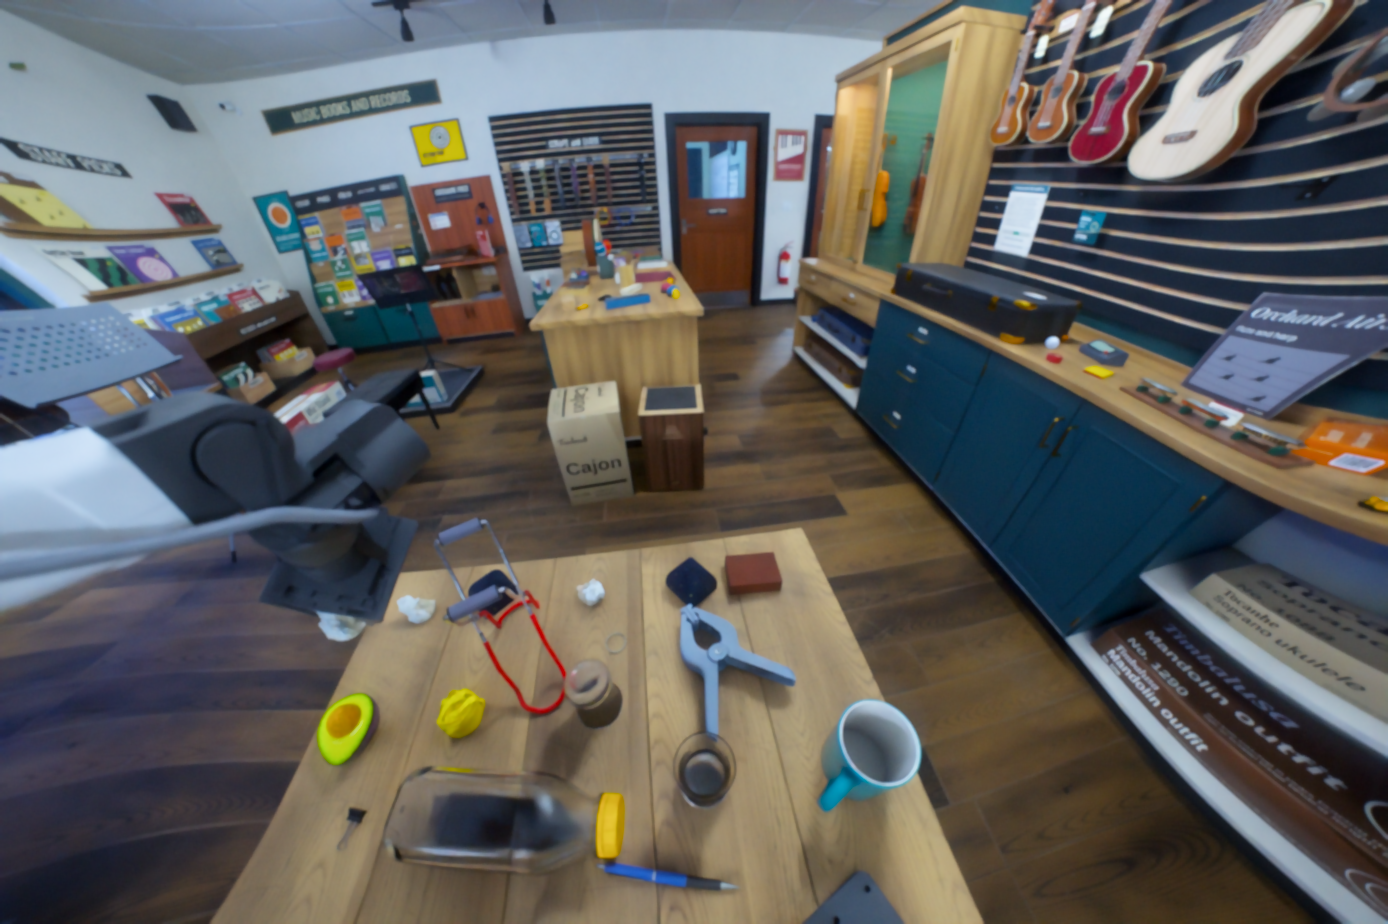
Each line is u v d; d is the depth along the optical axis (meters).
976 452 1.424
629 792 0.367
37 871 0.776
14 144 1.997
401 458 0.265
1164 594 0.807
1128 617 1.096
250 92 2.833
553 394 1.791
